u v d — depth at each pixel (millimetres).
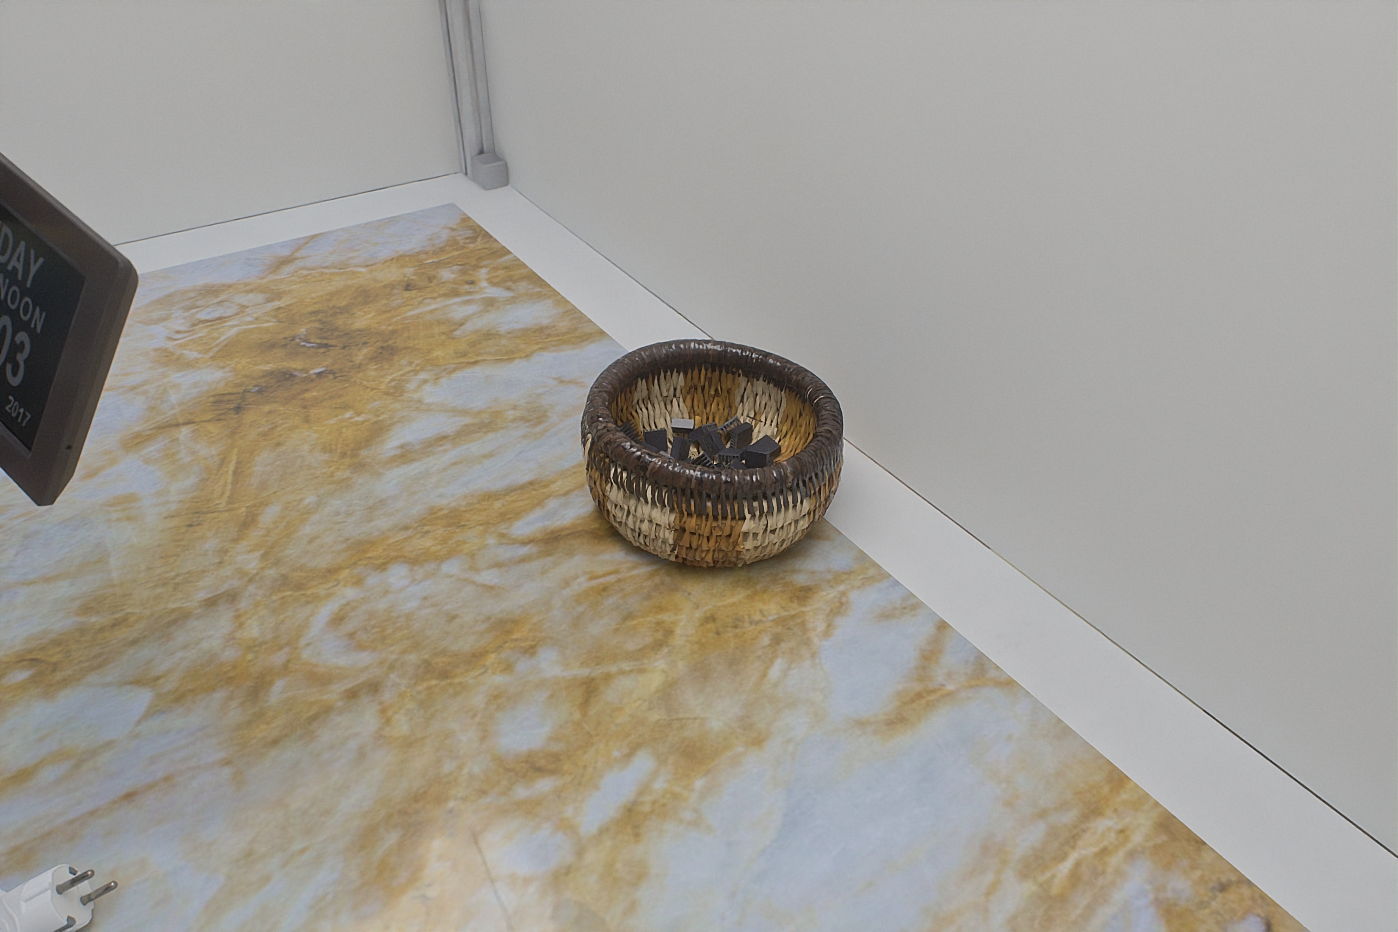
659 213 1021
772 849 567
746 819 582
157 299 1039
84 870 541
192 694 637
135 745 605
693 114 906
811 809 589
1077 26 560
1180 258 558
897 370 797
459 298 1067
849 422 877
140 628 680
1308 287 506
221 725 619
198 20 1062
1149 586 662
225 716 625
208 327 998
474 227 1209
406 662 665
